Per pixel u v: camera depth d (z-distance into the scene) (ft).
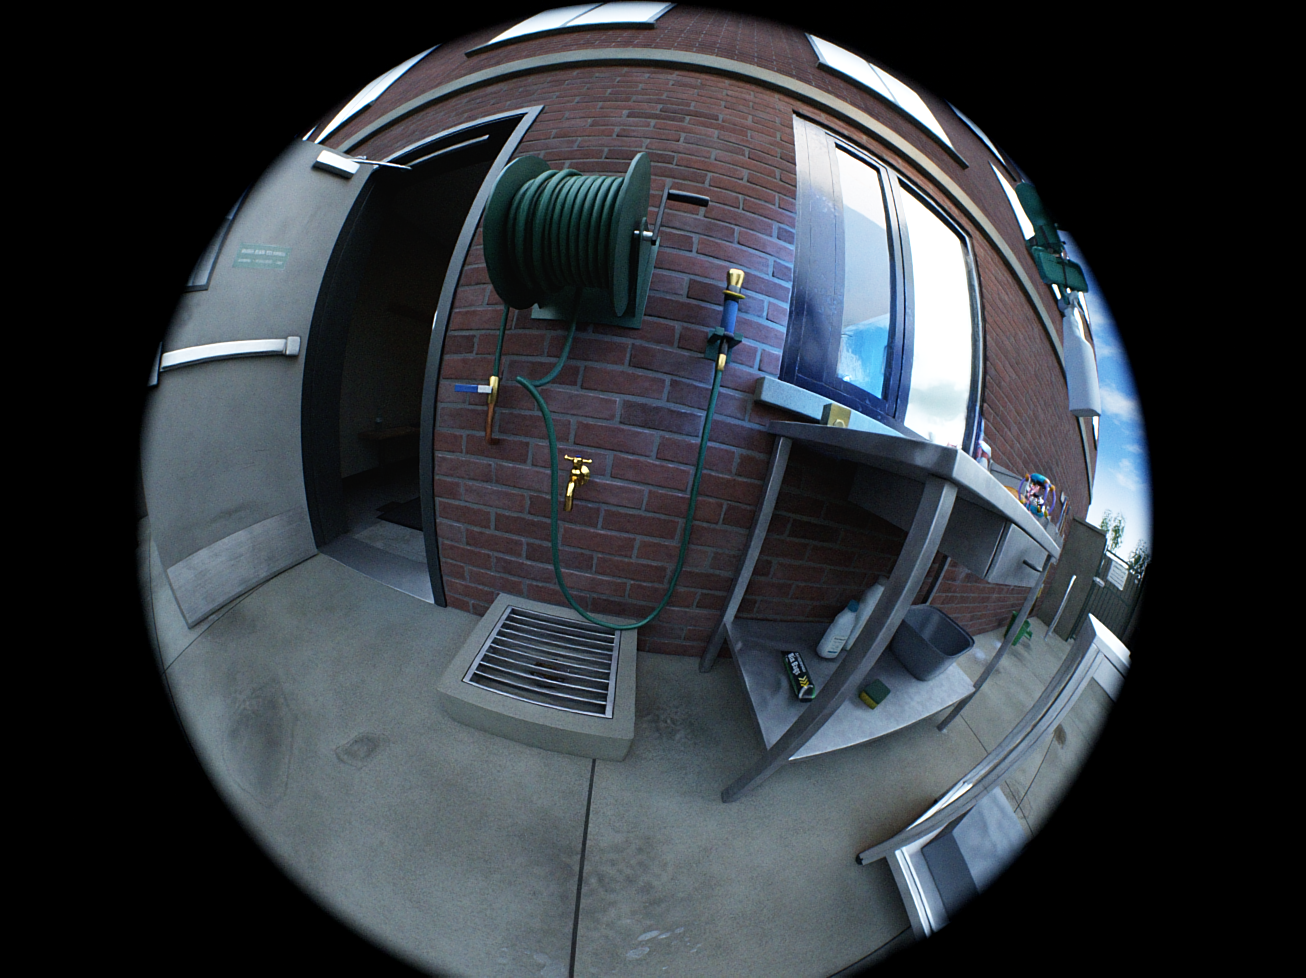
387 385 6.033
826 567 2.880
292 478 2.183
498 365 2.074
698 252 1.893
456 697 1.631
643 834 1.247
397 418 6.921
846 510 2.662
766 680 2.048
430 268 5.568
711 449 2.489
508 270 1.271
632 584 2.920
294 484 2.238
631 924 0.499
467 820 1.008
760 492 2.606
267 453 1.635
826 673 2.128
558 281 1.469
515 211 0.943
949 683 1.726
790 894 0.599
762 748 1.467
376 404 5.818
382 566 3.295
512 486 2.606
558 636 2.620
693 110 1.047
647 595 2.962
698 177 1.554
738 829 1.278
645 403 2.369
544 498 2.637
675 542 2.781
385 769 1.045
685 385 2.316
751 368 2.255
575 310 1.893
